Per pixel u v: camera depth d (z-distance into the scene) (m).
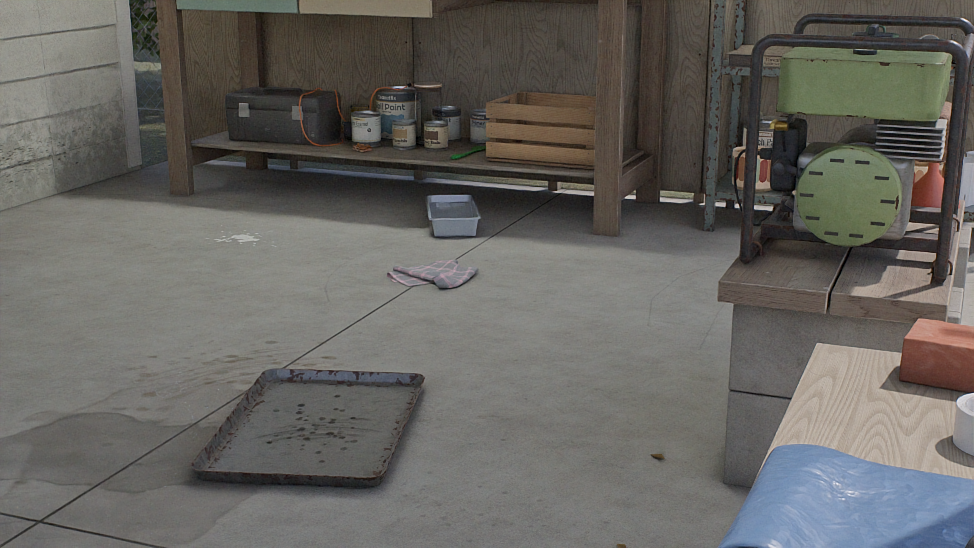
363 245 4.107
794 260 2.349
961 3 4.178
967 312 3.426
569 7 4.674
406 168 5.100
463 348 3.145
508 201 4.724
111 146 5.132
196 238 4.193
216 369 3.001
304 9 4.396
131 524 2.246
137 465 2.484
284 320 3.359
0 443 2.586
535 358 3.075
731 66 4.115
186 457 2.520
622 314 3.409
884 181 2.209
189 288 3.641
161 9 4.637
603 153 4.155
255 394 2.822
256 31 5.131
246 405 2.756
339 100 4.848
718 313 3.418
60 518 2.268
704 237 4.208
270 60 5.200
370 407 2.768
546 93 4.593
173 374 2.969
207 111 5.379
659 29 4.518
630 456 2.525
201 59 5.322
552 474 2.445
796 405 1.650
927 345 1.702
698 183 4.670
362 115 4.653
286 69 5.184
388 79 5.025
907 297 2.126
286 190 4.908
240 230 4.298
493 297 3.558
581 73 4.724
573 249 4.059
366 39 5.014
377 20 4.975
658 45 4.534
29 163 4.703
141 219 4.449
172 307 3.468
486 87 4.880
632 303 3.504
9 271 3.812
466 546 2.169
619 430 2.651
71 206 4.643
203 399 2.818
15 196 4.645
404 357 3.082
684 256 3.978
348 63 5.072
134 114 5.232
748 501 1.343
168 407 2.773
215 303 3.503
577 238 4.194
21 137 4.646
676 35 4.555
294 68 5.169
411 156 4.528
